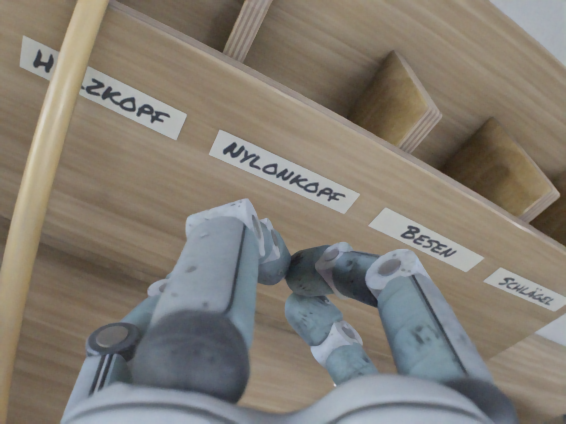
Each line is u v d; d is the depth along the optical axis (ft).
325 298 0.534
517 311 1.015
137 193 0.791
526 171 0.867
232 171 0.743
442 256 0.875
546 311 1.013
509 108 1.044
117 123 0.681
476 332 1.090
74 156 0.734
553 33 0.936
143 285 0.986
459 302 0.993
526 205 0.831
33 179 0.484
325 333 0.499
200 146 0.708
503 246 0.847
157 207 0.814
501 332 1.088
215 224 0.301
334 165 0.724
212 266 0.239
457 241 0.843
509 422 0.197
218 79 0.620
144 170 0.750
